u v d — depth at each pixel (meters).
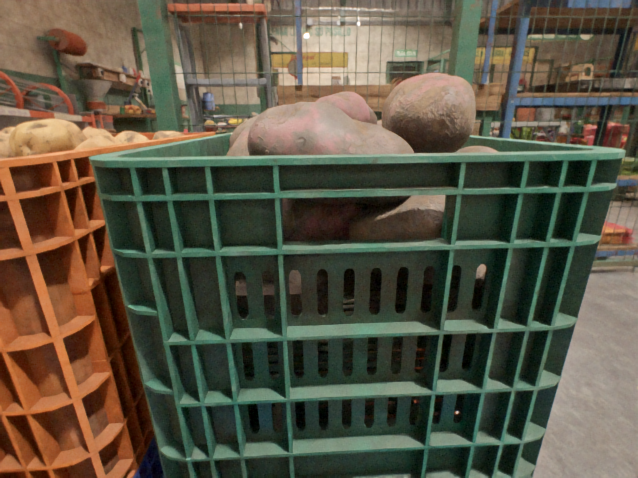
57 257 0.246
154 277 0.217
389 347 0.260
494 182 0.221
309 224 0.256
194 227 0.220
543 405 0.290
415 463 0.304
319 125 0.215
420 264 0.238
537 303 0.254
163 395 0.271
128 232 0.225
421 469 0.291
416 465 0.304
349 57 8.490
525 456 0.313
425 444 0.279
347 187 0.213
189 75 1.450
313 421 0.281
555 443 0.840
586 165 0.211
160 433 0.276
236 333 0.241
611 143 4.394
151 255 0.212
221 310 0.242
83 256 0.269
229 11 1.288
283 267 0.222
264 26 1.338
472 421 0.279
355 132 0.221
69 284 0.257
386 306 0.248
